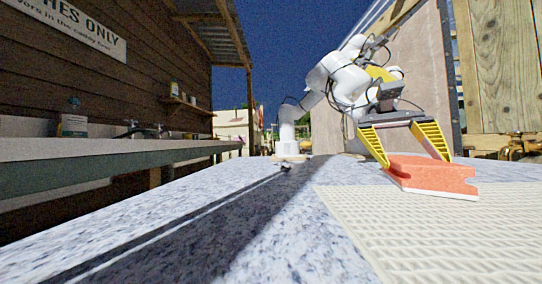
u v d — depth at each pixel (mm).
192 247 106
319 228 122
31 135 456
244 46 1499
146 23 922
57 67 532
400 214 134
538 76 386
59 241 118
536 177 222
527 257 80
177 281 80
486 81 490
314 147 2867
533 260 78
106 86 689
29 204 247
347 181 252
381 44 438
